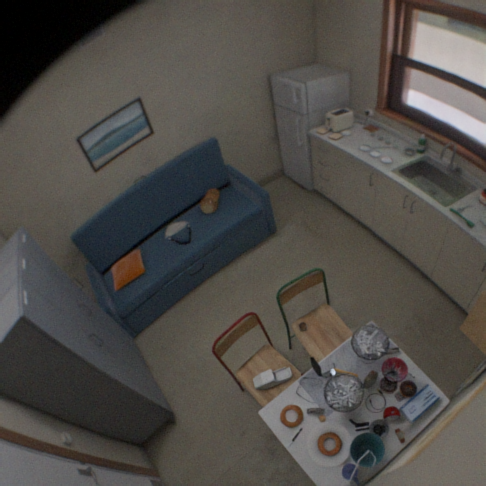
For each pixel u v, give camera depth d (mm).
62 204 1858
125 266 2522
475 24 1125
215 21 1325
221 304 2971
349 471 1656
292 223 3299
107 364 1719
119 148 1905
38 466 1079
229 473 2474
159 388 2592
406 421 1853
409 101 2196
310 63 2340
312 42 2078
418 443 1172
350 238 3216
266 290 3011
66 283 1671
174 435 2569
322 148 2703
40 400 1293
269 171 3413
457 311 2931
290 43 1977
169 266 2613
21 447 1011
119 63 1157
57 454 1285
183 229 2764
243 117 2542
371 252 3152
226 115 2397
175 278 2724
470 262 2363
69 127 1331
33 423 1211
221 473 2473
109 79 1234
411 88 2052
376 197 2697
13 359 996
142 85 1525
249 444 2550
